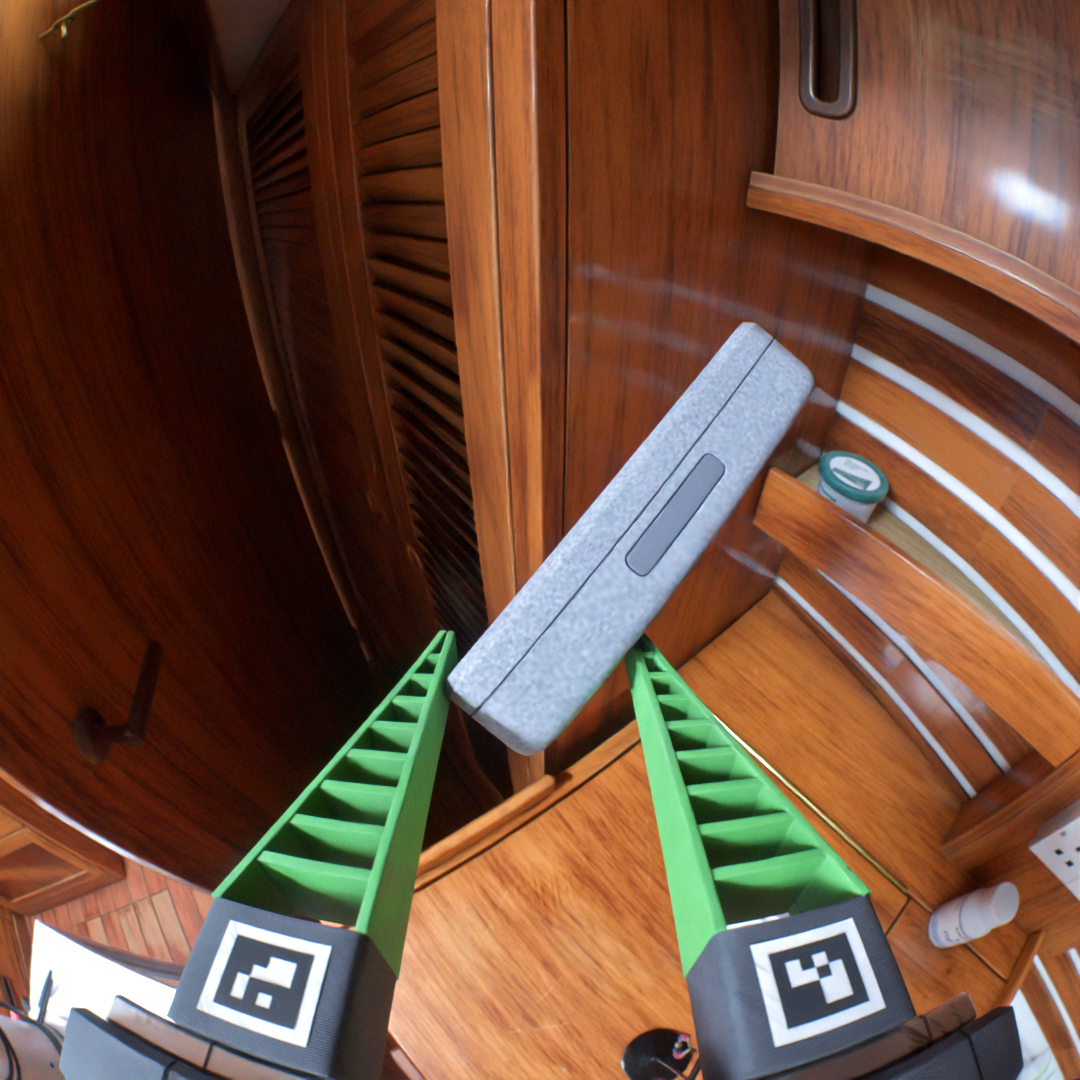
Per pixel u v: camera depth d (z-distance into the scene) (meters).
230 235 0.638
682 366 0.265
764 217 0.234
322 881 0.059
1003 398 0.281
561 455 0.247
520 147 0.150
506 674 0.105
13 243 0.165
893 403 0.391
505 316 0.210
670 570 0.110
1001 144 0.098
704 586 0.468
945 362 0.323
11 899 0.576
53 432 0.251
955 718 0.394
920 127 0.127
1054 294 0.108
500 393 0.243
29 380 0.217
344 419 0.584
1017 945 0.228
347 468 0.669
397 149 0.222
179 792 0.343
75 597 0.267
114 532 0.335
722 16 0.133
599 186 0.169
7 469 0.198
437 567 0.535
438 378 0.303
